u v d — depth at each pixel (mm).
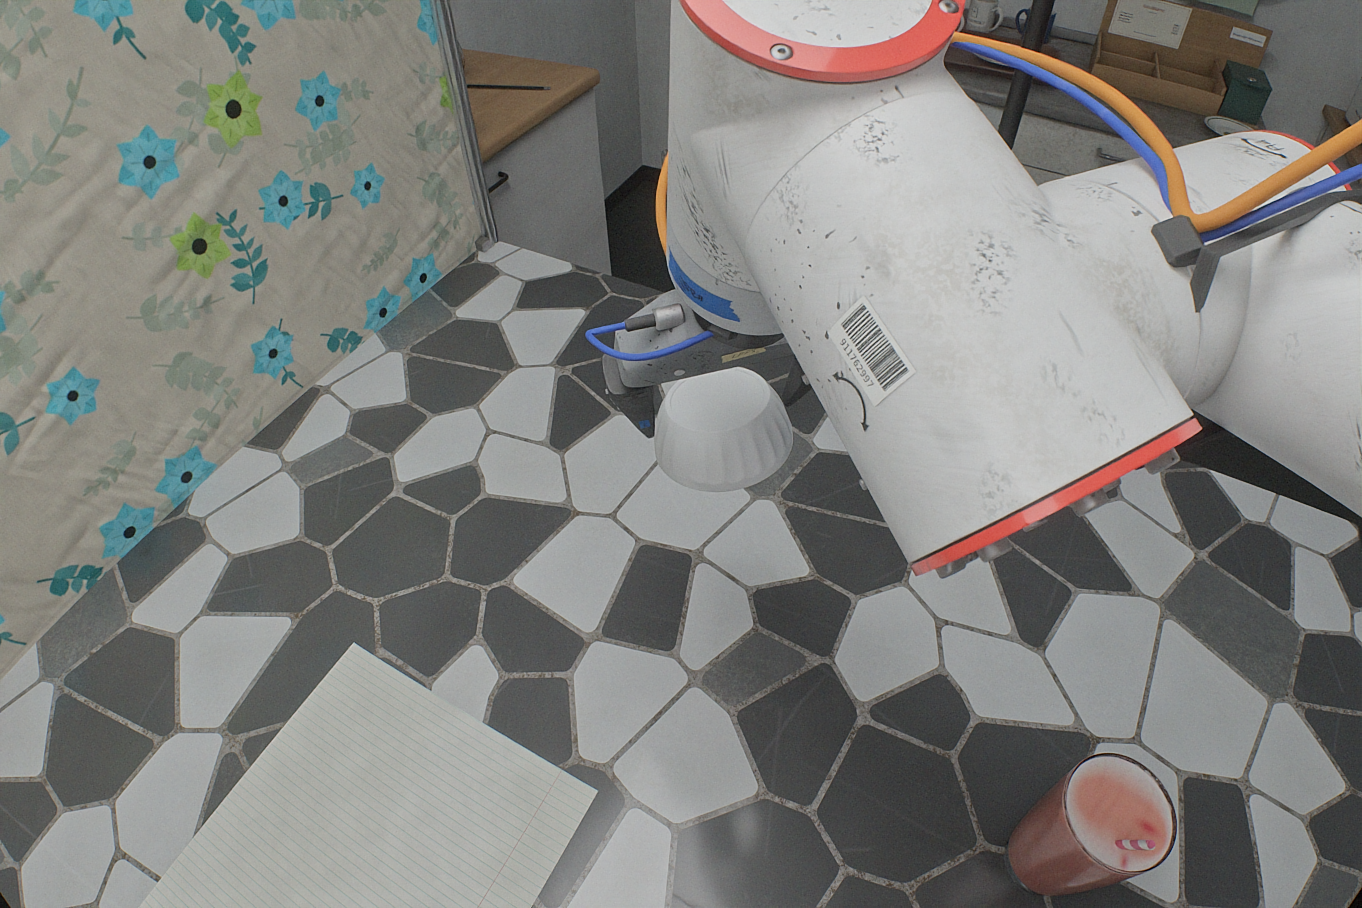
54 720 612
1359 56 1612
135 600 707
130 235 645
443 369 947
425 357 965
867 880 535
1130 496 787
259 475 825
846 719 625
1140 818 427
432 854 550
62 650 664
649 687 648
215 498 802
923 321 157
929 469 158
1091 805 435
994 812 566
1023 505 144
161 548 753
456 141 1016
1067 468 141
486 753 608
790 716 628
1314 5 1604
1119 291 157
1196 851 530
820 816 570
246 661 664
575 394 911
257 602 709
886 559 738
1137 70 1767
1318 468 168
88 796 565
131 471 726
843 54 166
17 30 476
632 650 673
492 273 1097
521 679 654
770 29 168
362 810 572
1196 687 629
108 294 644
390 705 637
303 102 770
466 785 589
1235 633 665
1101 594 703
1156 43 1794
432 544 757
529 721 628
